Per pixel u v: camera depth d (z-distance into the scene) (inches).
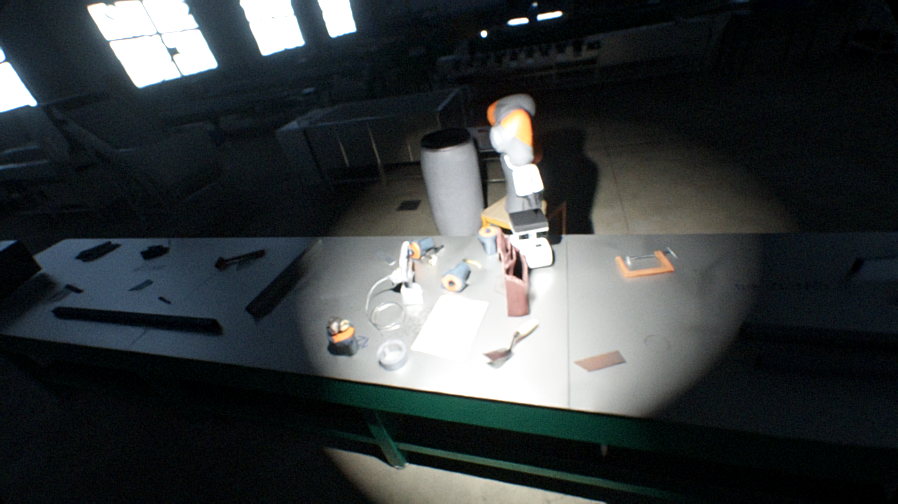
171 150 190.62
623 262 62.22
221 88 437.80
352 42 855.42
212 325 68.03
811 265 54.30
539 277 62.96
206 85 495.22
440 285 65.97
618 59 251.91
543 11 877.19
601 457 56.60
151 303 78.31
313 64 523.63
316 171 190.01
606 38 246.24
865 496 46.86
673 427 40.65
